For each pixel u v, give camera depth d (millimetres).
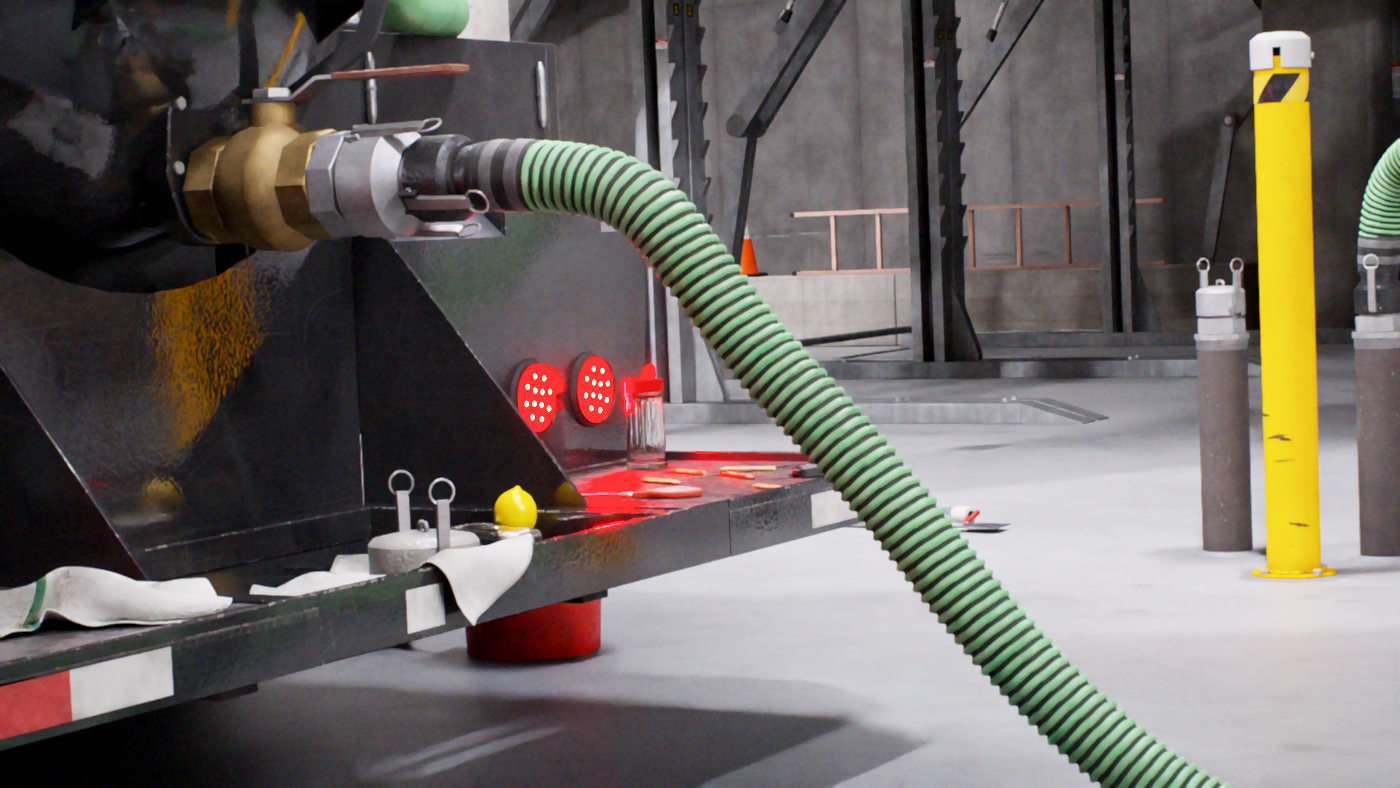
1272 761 3970
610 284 4632
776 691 4720
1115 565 6176
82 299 3604
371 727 4532
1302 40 5784
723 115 21045
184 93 3590
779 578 6185
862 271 16721
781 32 13519
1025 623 3177
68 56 3432
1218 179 16195
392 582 3139
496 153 3381
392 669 5122
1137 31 19353
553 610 5149
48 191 3534
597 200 3309
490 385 4010
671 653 5179
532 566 3395
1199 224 19233
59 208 3568
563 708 4638
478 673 5037
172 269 4025
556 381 4483
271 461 3947
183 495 3779
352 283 4118
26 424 3214
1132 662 4870
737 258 13879
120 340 3668
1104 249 15447
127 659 2746
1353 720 4254
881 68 20356
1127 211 15363
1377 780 3814
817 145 20666
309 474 4024
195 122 3621
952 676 4800
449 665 5142
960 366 13150
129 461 3683
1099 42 15371
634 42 10962
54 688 2654
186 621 2831
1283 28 15167
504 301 4350
